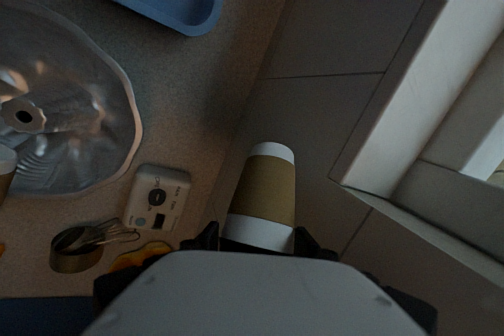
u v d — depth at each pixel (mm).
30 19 220
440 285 99
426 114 166
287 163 170
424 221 168
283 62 318
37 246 396
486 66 161
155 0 307
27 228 377
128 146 303
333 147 182
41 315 409
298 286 65
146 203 368
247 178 166
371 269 129
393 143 167
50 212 379
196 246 117
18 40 257
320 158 193
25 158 300
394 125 159
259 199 151
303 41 279
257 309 53
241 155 375
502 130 156
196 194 468
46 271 422
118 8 300
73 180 310
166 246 480
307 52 262
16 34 250
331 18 235
